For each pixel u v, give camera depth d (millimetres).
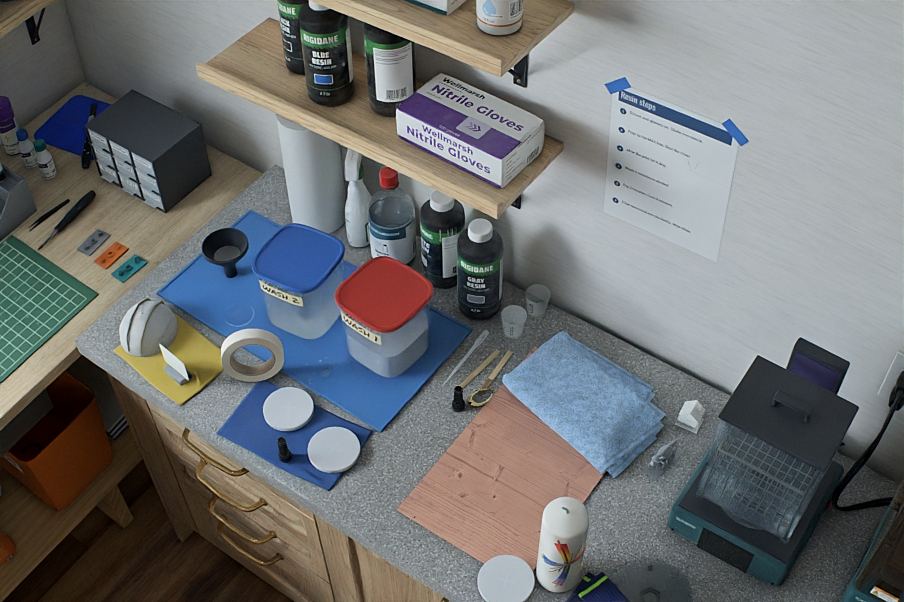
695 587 1722
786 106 1507
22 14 2211
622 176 1798
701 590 1718
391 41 1742
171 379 1988
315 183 2120
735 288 1809
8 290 2194
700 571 1740
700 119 1619
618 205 1849
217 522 2406
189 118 2317
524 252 2086
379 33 1734
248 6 2087
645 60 1608
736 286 1805
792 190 1600
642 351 2036
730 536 1697
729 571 1739
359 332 1930
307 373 1998
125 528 2732
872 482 1844
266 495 2066
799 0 1379
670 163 1715
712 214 1731
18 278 2216
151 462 2404
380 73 1793
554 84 1753
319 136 2037
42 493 2442
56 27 2507
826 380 1627
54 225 2322
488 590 1711
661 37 1562
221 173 2423
